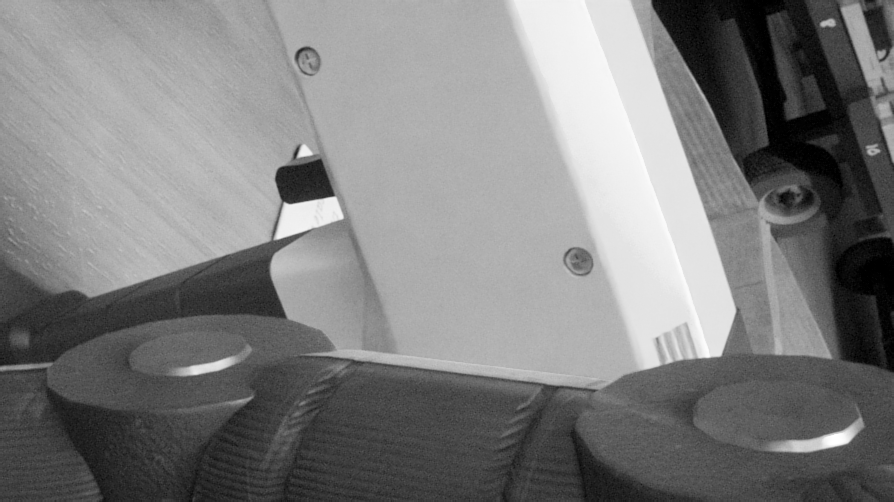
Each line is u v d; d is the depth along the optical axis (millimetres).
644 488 54
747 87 6465
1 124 319
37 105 335
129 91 376
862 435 58
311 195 259
